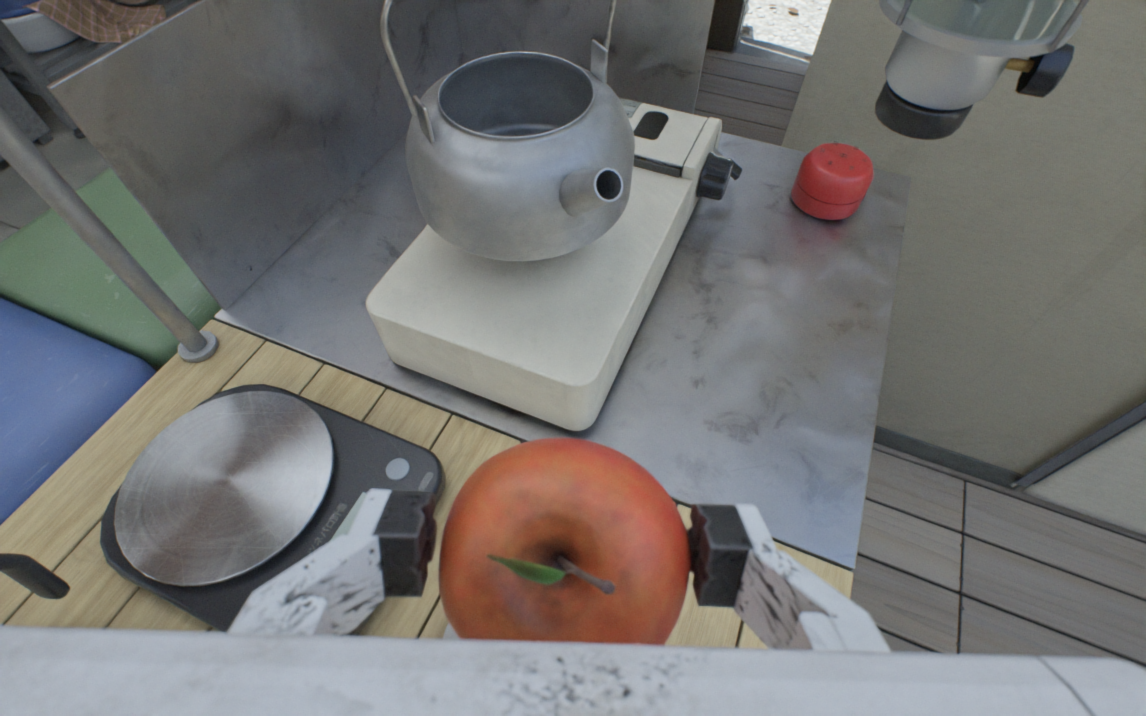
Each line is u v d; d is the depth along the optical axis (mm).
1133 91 612
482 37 665
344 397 441
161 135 394
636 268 422
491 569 119
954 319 921
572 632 116
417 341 403
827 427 425
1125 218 708
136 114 375
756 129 1906
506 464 129
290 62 471
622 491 124
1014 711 81
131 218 833
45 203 1718
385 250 534
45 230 819
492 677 81
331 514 366
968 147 718
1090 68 611
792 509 389
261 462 377
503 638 117
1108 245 740
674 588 122
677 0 550
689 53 584
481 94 407
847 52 689
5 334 712
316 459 379
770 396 440
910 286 907
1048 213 740
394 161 611
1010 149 701
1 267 786
